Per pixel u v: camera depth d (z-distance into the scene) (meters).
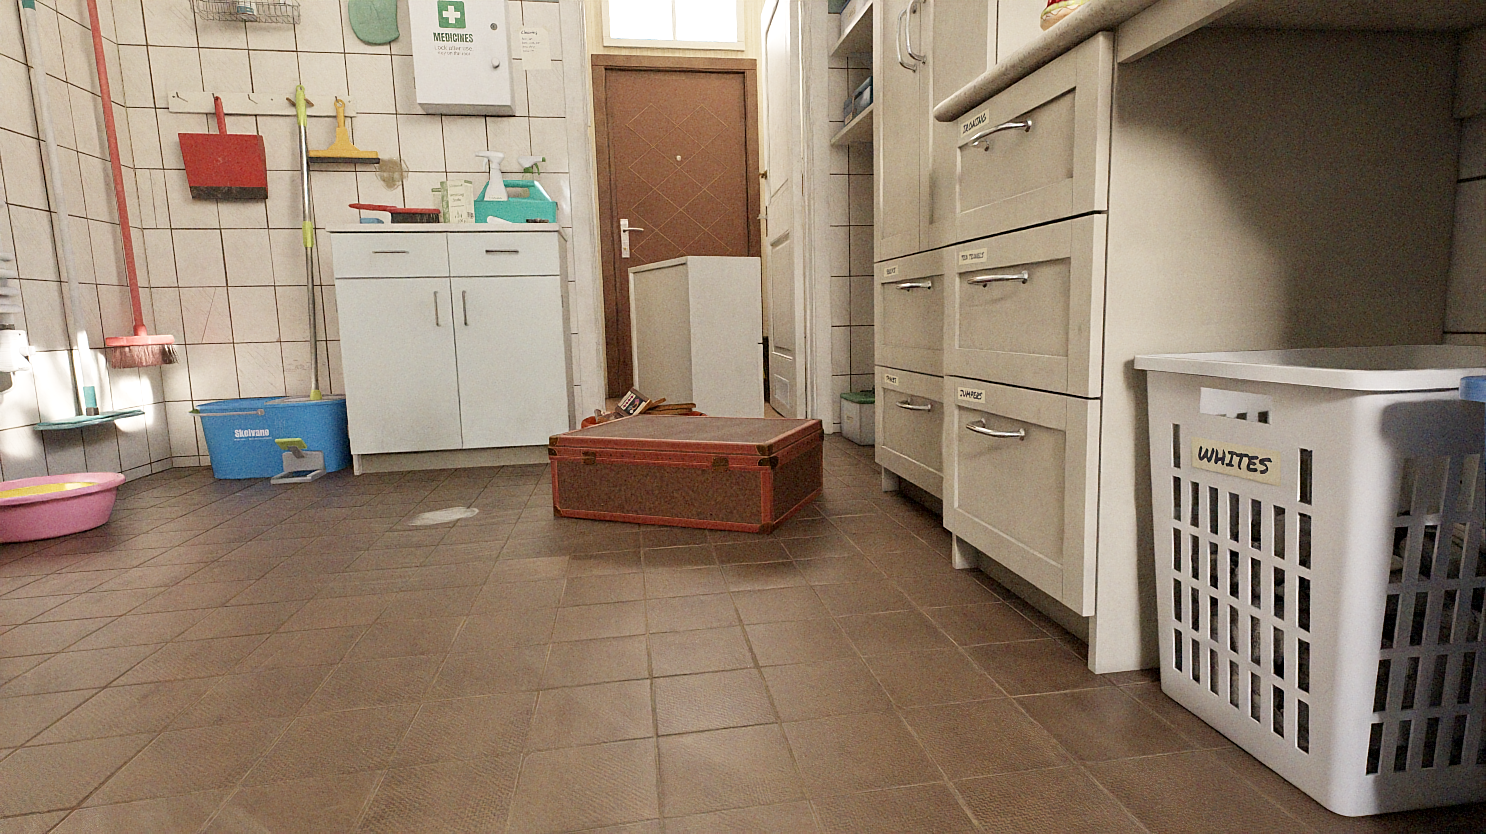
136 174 2.715
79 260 2.420
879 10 1.966
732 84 4.889
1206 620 0.906
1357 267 1.047
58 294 2.325
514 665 1.130
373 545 1.769
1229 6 0.788
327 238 2.836
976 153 1.305
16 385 2.067
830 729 0.932
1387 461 0.693
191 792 0.849
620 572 1.530
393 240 2.526
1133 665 1.064
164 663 1.177
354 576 1.554
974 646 1.155
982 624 1.232
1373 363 1.023
